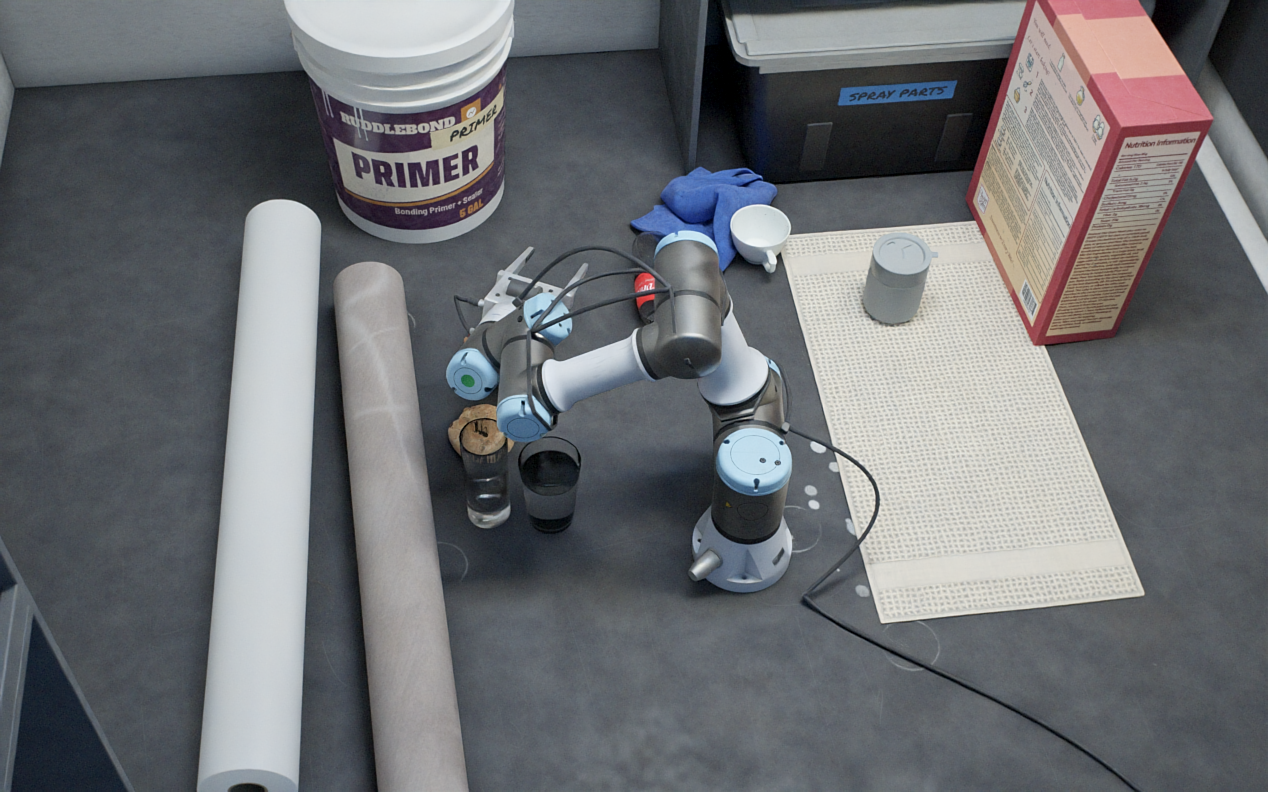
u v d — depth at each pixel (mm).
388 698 1732
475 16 2071
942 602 1936
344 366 2060
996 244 2302
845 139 2347
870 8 2248
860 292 2272
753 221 2316
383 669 1757
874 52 2184
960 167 2439
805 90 2245
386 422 1972
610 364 1711
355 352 2054
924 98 2291
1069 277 2104
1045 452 2092
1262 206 2401
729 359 1823
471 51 2052
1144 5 2407
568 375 1732
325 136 2231
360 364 2037
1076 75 1994
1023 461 2081
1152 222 2046
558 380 1736
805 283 2281
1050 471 2071
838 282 2284
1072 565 1977
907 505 2030
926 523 2012
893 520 2014
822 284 2280
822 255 2319
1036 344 2209
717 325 1688
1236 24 2422
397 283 2158
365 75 2051
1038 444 2100
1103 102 1930
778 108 2270
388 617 1793
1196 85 2578
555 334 1806
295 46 2145
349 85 2077
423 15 2070
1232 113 2468
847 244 2335
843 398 2143
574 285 1836
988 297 2273
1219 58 2484
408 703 1721
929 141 2376
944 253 2328
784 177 2404
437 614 1817
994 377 2174
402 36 2040
